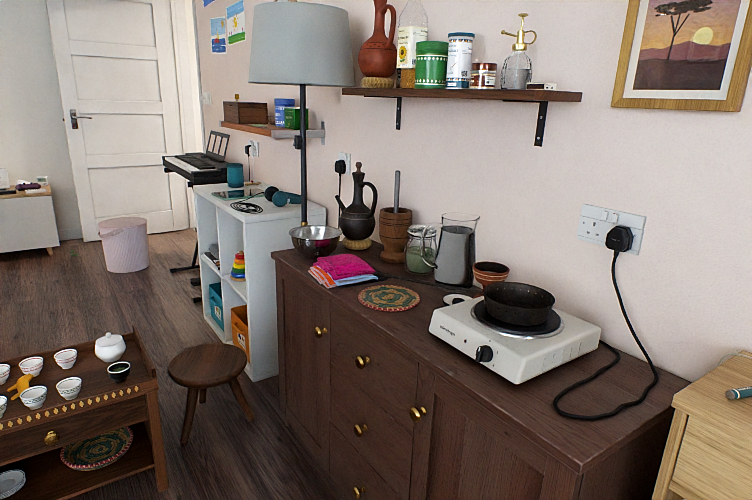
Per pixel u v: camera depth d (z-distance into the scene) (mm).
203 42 3265
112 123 3924
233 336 2402
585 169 1107
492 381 940
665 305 1004
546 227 1217
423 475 1110
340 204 1765
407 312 1230
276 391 2102
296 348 1651
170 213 4371
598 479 808
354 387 1326
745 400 733
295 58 1534
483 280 1261
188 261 3670
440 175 1514
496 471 918
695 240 939
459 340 1024
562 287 1204
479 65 1174
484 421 914
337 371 1399
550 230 1209
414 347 1058
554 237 1202
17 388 1392
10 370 1504
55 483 1434
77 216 4095
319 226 1697
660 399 900
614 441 784
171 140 4213
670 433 763
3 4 3474
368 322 1190
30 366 1448
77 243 4005
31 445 1298
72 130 3763
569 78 1107
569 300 1193
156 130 4133
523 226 1276
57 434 1304
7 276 3265
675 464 771
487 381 939
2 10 3480
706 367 956
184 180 4410
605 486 834
